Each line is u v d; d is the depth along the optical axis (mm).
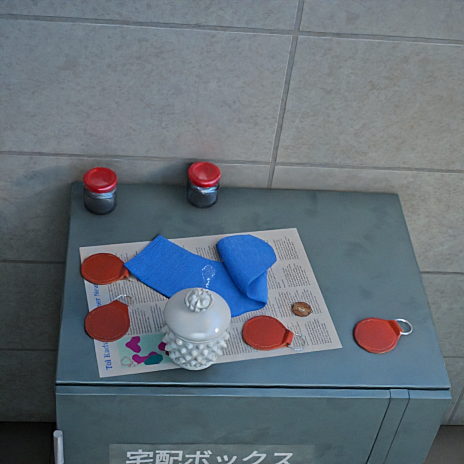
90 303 1164
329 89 1241
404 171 1351
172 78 1213
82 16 1141
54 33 1155
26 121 1247
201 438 1149
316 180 1353
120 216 1279
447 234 1448
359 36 1186
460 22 1180
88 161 1302
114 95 1226
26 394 1668
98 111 1243
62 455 1145
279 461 1196
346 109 1266
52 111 1238
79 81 1207
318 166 1334
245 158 1315
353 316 1195
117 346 1121
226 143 1294
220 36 1173
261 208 1321
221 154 1308
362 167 1341
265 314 1182
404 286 1242
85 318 1147
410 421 1151
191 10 1145
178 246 1246
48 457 1682
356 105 1262
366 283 1239
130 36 1165
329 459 1201
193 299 1056
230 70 1210
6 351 1581
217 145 1296
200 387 1096
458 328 1612
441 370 1148
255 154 1311
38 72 1194
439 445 1789
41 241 1405
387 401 1118
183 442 1153
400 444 1186
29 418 1720
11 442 1696
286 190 1353
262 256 1242
